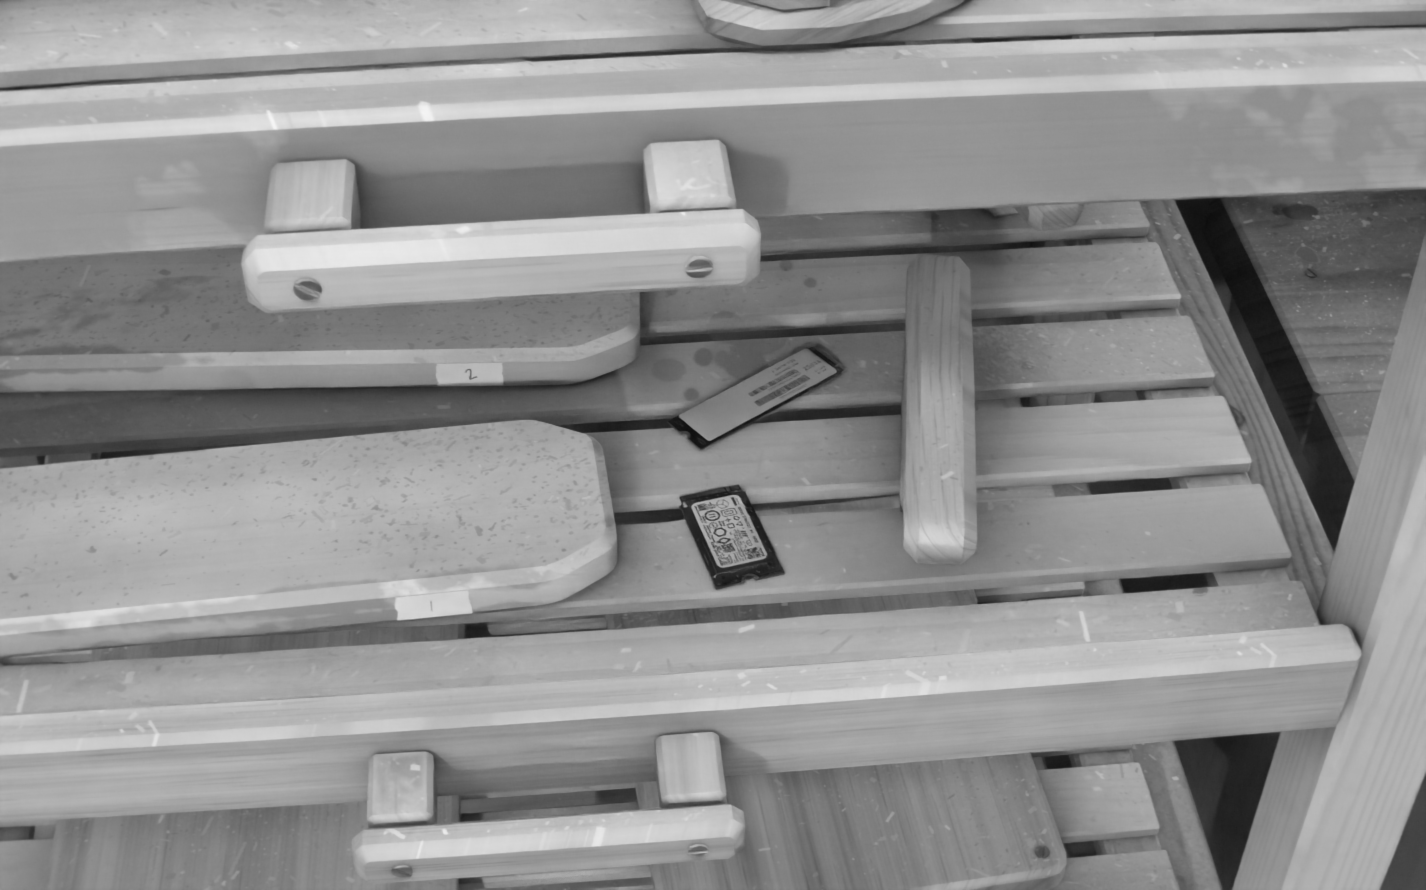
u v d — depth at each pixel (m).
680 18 0.607
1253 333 1.133
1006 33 0.614
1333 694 0.727
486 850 0.665
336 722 0.685
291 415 0.836
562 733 0.696
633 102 0.534
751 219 0.517
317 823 0.941
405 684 0.728
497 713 0.690
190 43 0.595
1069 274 0.914
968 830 0.943
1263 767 1.213
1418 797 0.984
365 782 0.703
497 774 0.707
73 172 0.528
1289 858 0.815
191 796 0.699
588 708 0.693
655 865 0.928
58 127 0.521
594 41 0.601
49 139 0.521
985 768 0.971
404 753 0.691
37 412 0.835
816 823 0.945
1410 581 0.703
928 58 0.550
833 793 0.959
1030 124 0.550
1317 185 0.573
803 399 0.849
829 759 0.720
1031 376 0.860
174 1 0.613
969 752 0.726
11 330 0.843
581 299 0.863
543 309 0.857
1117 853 0.972
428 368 0.839
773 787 0.961
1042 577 0.776
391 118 0.529
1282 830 0.822
